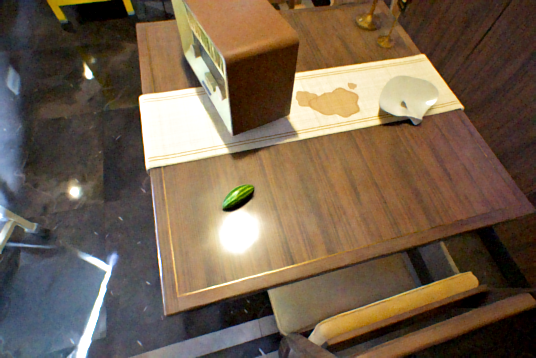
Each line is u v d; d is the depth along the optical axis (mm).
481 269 1443
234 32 586
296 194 710
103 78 1831
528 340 1309
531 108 1164
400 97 865
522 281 1347
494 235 1435
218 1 638
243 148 758
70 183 1485
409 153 795
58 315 1209
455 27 1412
